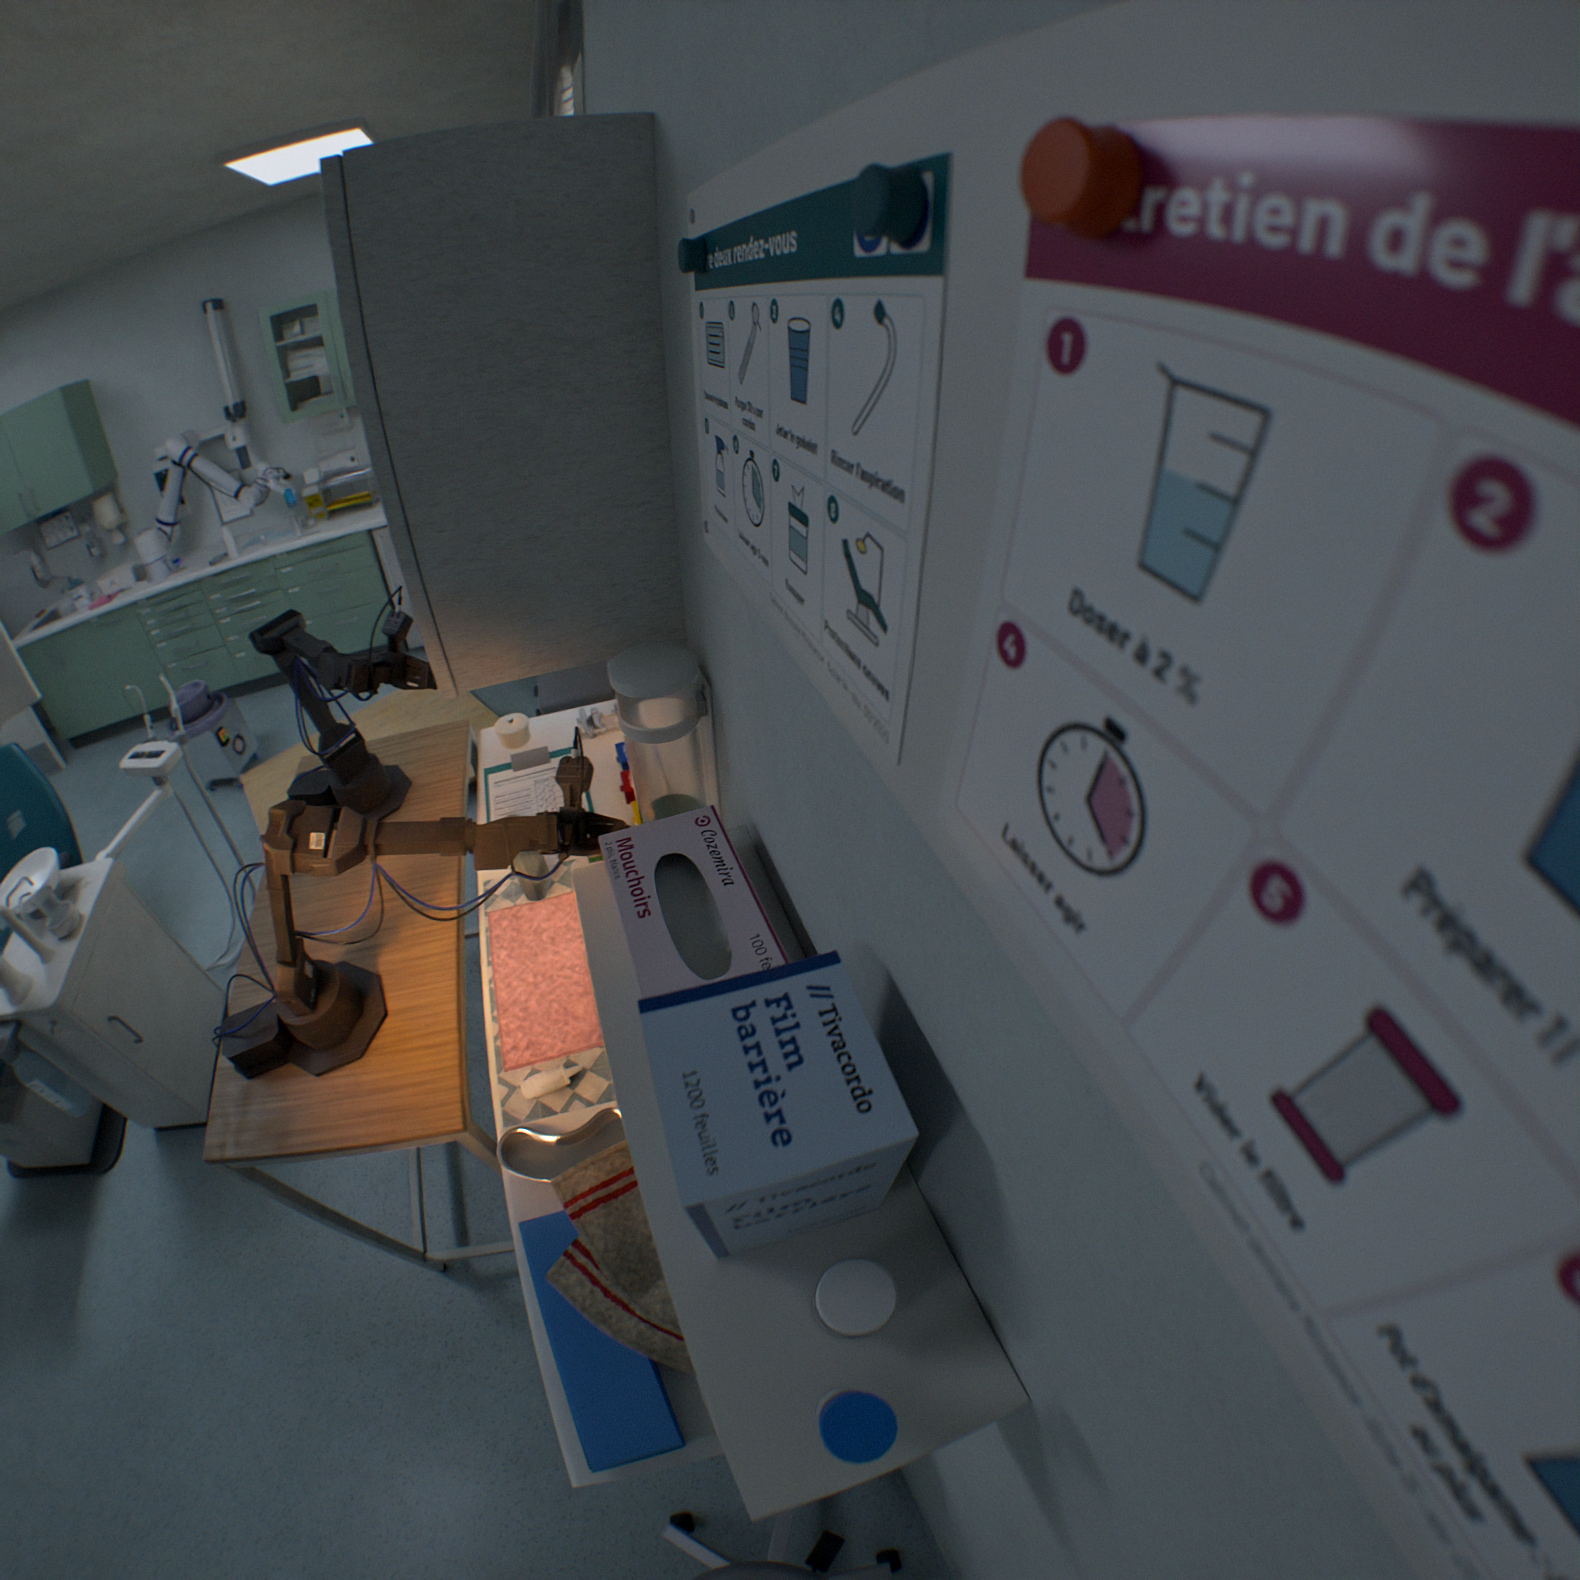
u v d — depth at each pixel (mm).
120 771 2713
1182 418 100
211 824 2430
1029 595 158
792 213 217
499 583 622
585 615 680
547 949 1049
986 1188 283
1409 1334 65
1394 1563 56
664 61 344
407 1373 998
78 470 2209
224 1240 1138
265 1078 773
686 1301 322
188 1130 1362
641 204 452
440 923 1042
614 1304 601
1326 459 76
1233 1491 113
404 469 518
